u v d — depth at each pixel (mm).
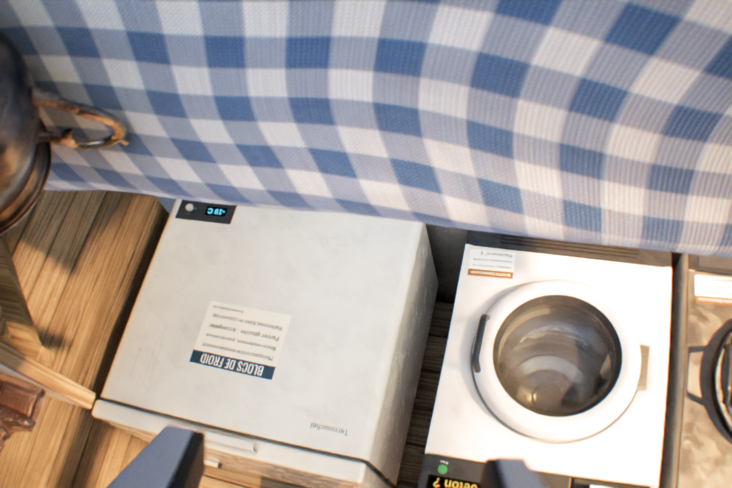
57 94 249
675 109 180
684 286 1776
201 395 1829
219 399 1813
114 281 2088
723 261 1739
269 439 1745
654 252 1797
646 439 1555
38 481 1780
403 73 196
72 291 1887
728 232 224
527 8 161
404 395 2034
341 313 1874
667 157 200
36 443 1768
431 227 2128
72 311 1894
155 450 97
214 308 1959
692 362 1623
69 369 1900
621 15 155
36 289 1733
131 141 270
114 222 2055
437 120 213
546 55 175
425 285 2157
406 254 1928
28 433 1733
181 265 2058
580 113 193
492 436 1640
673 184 211
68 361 1893
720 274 1722
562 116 196
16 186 218
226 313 1943
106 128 265
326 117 225
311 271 1959
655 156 201
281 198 279
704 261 1751
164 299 2009
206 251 2066
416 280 2000
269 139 246
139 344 1947
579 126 198
